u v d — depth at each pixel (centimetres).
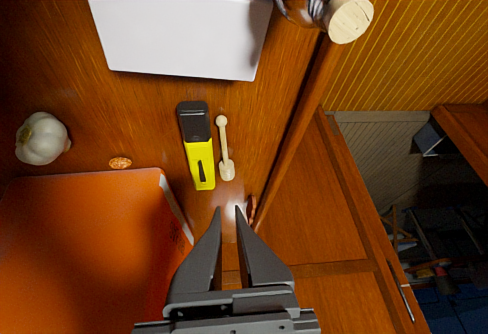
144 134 26.9
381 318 86.8
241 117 26.1
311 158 126.4
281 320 9.7
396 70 134.7
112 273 24.5
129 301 23.1
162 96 22.8
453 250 461.4
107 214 28.4
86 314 22.8
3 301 23.6
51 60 18.9
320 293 89.8
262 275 11.9
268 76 22.0
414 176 249.6
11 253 25.4
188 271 12.3
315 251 98.6
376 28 113.3
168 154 30.4
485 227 352.1
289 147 28.3
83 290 23.9
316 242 100.8
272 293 11.0
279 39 19.2
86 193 30.1
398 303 89.5
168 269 33.4
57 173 31.5
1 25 16.5
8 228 27.4
